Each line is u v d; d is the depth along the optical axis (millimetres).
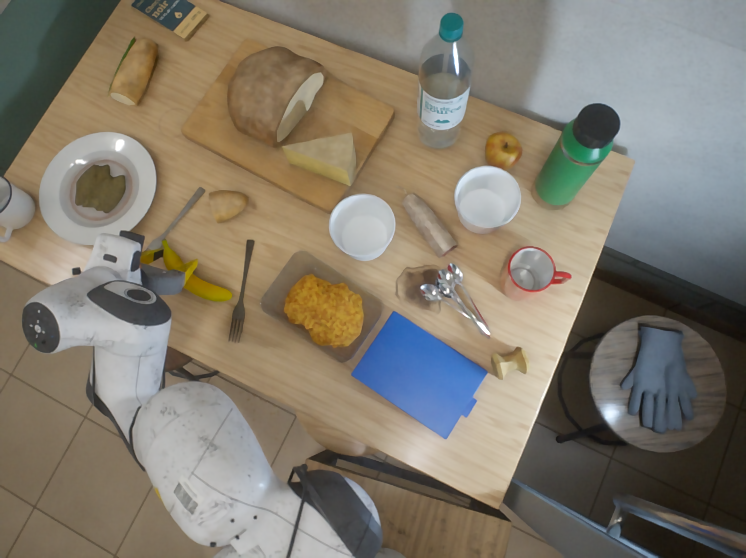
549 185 966
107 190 1082
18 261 1074
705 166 1025
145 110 1144
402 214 1061
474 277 1024
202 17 1182
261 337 1015
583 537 589
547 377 973
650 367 1222
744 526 1561
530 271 1015
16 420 1734
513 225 1045
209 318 1028
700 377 1236
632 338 1265
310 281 1011
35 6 1137
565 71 967
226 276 1047
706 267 1375
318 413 976
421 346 983
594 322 1726
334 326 981
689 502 1584
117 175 1104
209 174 1101
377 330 1008
